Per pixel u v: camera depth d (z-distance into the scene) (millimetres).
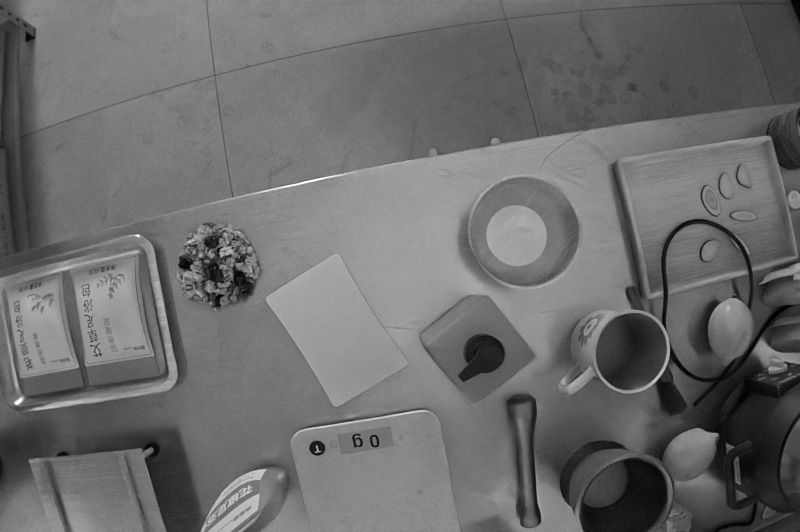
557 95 1574
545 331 701
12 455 692
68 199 1561
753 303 702
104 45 1580
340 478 676
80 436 694
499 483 693
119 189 1562
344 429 678
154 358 695
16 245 1436
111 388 687
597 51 1579
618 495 673
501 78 1575
